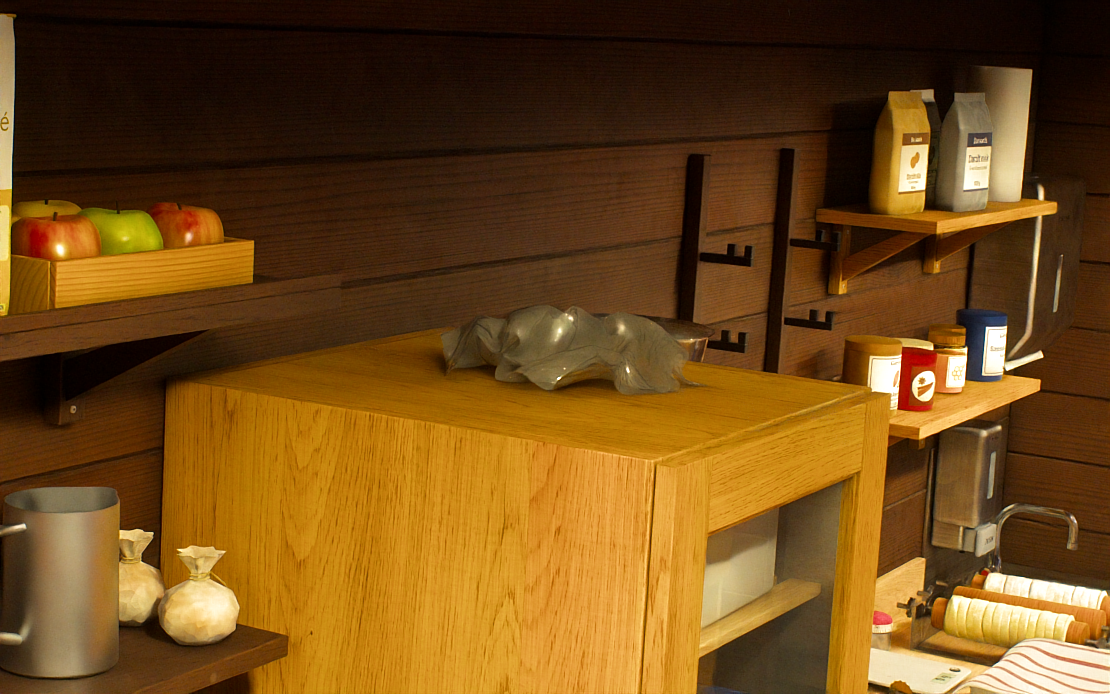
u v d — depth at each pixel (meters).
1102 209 4.307
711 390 2.177
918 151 3.421
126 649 1.880
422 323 2.457
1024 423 4.428
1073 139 4.321
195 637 1.887
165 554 2.090
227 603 1.899
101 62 1.940
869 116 3.568
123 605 1.927
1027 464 4.434
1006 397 3.735
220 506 2.052
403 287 2.414
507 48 2.545
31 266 1.597
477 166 2.519
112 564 1.807
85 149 1.935
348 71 2.271
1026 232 4.038
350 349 2.296
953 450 4.023
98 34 1.932
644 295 2.934
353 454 1.970
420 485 1.938
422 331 2.448
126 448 2.035
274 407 2.009
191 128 2.060
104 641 1.806
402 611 1.961
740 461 1.926
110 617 1.811
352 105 2.285
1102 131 4.291
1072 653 3.524
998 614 3.657
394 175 2.371
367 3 2.286
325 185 2.261
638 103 2.850
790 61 3.262
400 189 2.384
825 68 3.382
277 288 1.803
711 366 2.325
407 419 1.938
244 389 2.031
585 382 2.179
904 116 3.380
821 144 3.406
